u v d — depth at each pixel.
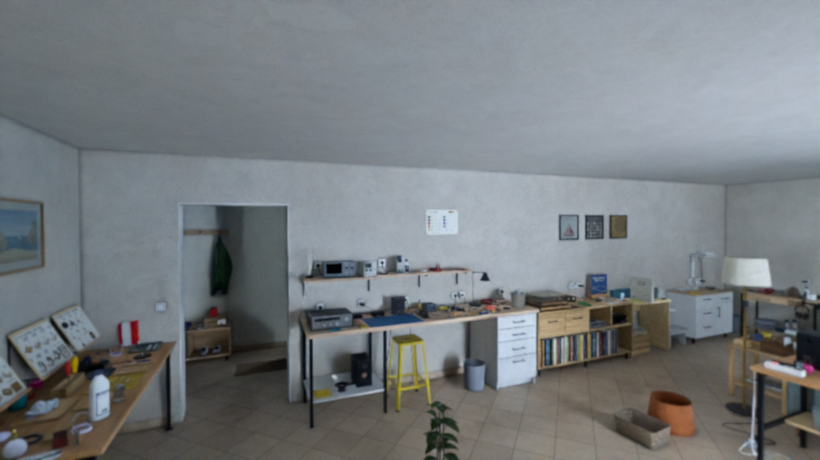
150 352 3.171
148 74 1.653
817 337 2.788
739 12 1.184
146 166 3.416
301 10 1.162
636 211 5.822
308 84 1.780
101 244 3.299
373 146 3.223
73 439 1.892
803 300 5.328
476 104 2.092
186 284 5.243
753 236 6.297
